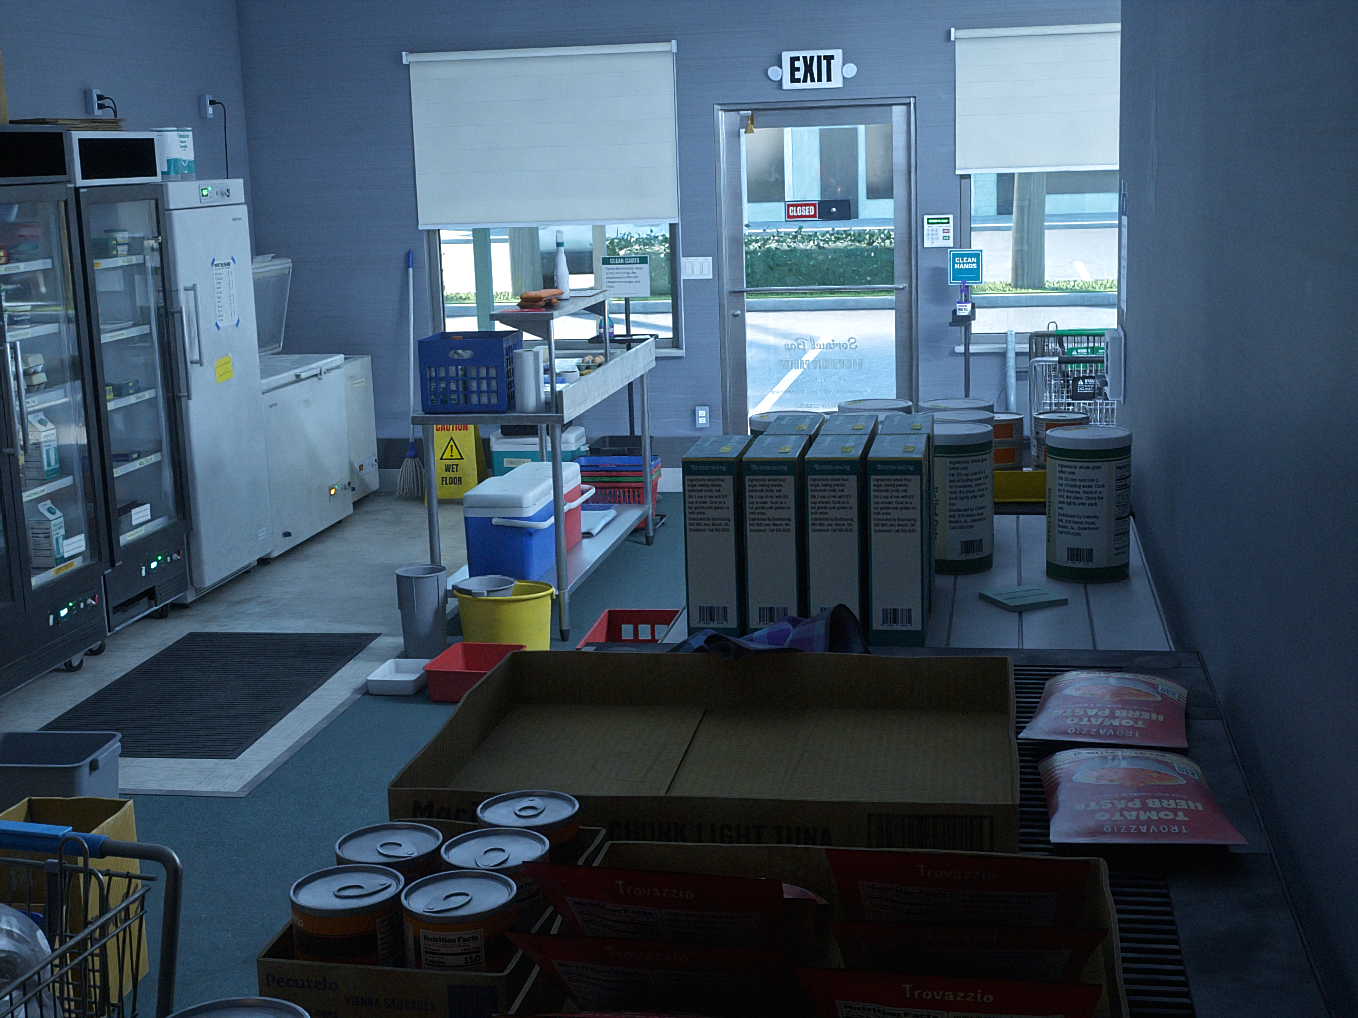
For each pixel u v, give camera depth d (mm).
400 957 1017
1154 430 2468
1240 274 1549
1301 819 1222
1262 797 1410
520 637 6649
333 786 5457
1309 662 1190
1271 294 1366
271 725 6058
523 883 1047
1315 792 1166
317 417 8967
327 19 9788
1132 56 2923
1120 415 3226
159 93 8966
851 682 1509
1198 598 1890
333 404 9179
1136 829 1195
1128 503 2222
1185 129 2037
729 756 1411
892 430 2066
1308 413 1196
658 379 9860
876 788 1322
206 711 6230
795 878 1105
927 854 868
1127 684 1482
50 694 6510
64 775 4561
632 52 9531
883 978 756
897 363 9719
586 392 7128
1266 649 1390
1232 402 1604
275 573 8305
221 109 9671
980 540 2283
